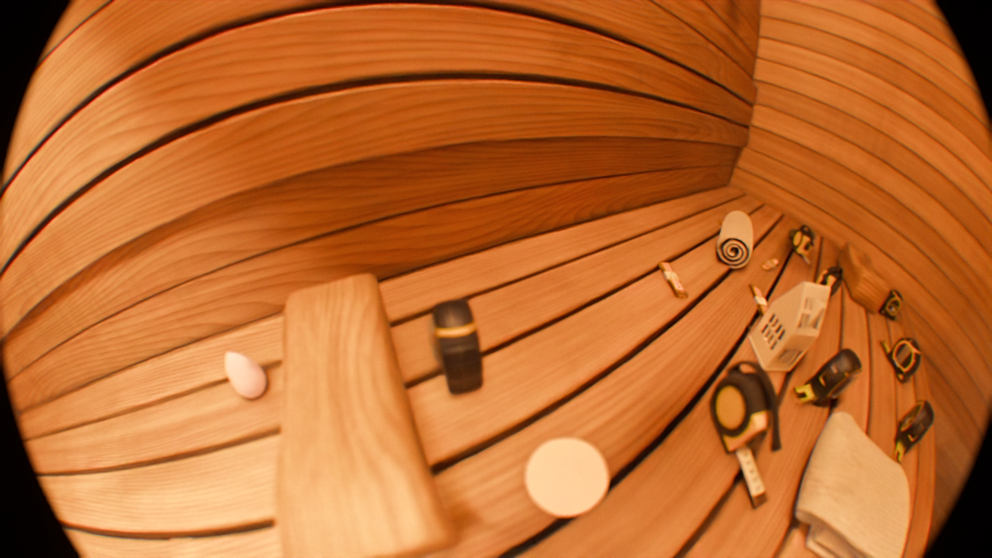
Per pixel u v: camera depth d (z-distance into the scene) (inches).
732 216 21.19
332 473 5.25
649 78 17.79
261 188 10.49
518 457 8.81
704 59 19.80
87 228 3.97
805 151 26.64
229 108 7.23
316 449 5.84
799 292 9.39
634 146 22.69
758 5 21.26
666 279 17.15
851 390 8.57
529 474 8.02
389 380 8.23
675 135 23.22
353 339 9.13
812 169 26.53
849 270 17.12
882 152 14.90
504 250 19.52
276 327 12.75
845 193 22.55
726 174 38.63
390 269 16.85
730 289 16.69
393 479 5.30
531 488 7.63
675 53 17.64
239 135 8.01
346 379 8.01
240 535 4.63
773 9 20.14
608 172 22.64
